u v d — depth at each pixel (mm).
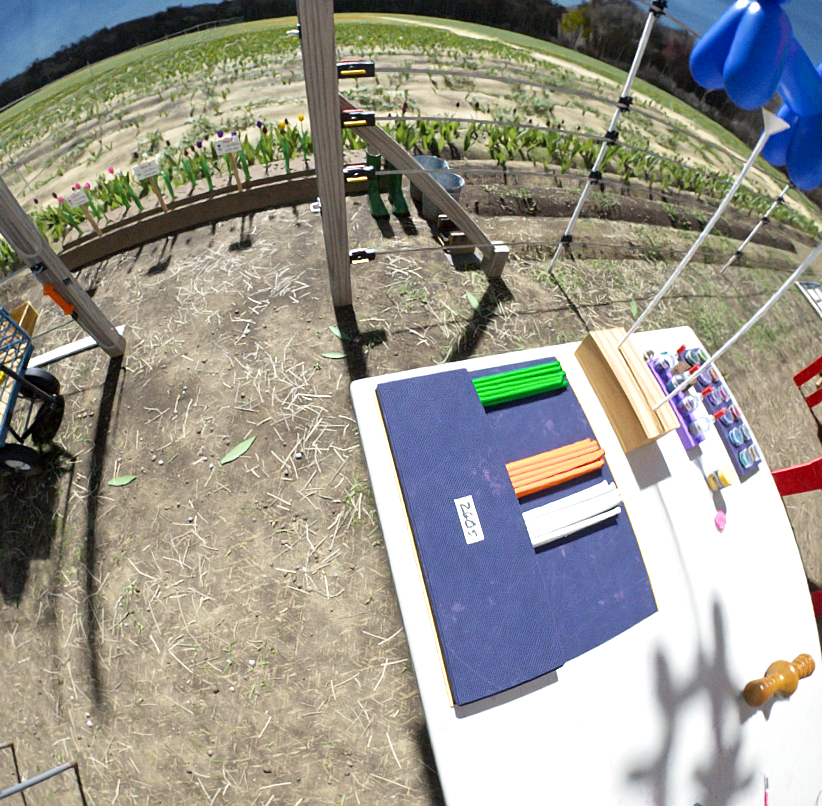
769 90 70
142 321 1559
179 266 1754
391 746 749
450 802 225
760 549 308
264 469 1181
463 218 1295
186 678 843
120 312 1605
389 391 426
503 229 1701
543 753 241
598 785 207
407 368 1360
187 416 1286
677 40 24660
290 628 935
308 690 842
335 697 832
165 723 760
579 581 329
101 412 1312
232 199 1928
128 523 1085
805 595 250
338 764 724
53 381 1266
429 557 334
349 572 1015
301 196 2013
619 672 273
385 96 3058
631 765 210
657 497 369
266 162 1983
